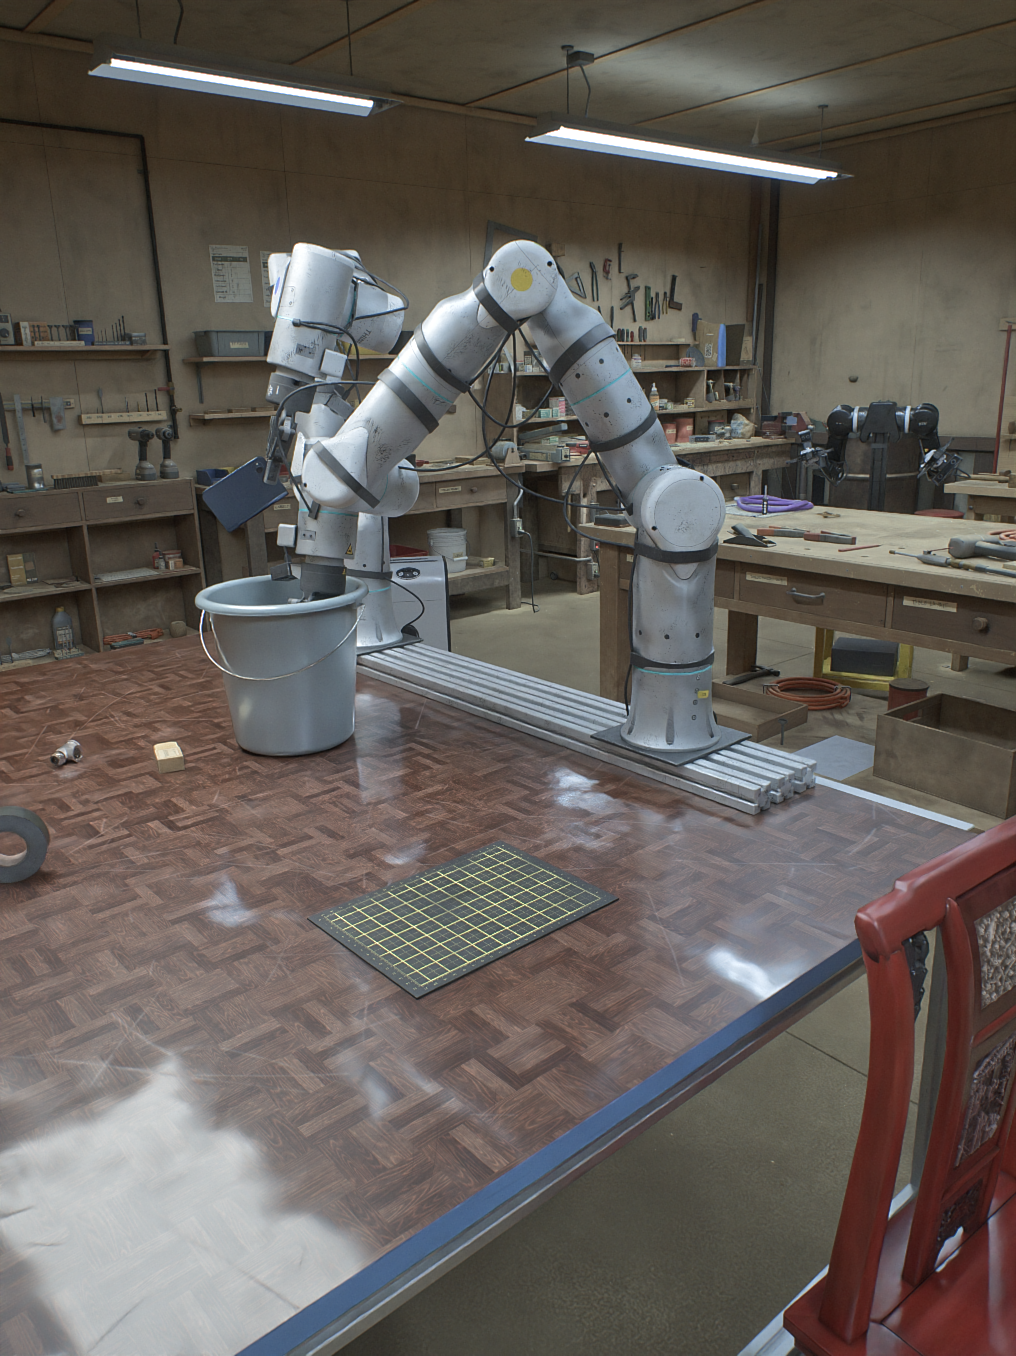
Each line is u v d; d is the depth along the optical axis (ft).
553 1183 2.879
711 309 25.264
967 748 9.400
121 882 4.294
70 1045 3.245
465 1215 2.607
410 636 7.577
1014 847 3.232
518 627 18.992
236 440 18.192
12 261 15.394
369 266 19.150
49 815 4.982
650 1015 3.314
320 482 4.936
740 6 14.703
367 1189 2.638
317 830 4.735
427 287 20.032
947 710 10.683
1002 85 19.356
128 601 17.526
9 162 15.109
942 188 22.057
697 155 18.709
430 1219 2.538
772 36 16.087
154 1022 3.349
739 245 25.437
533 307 4.593
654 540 4.910
